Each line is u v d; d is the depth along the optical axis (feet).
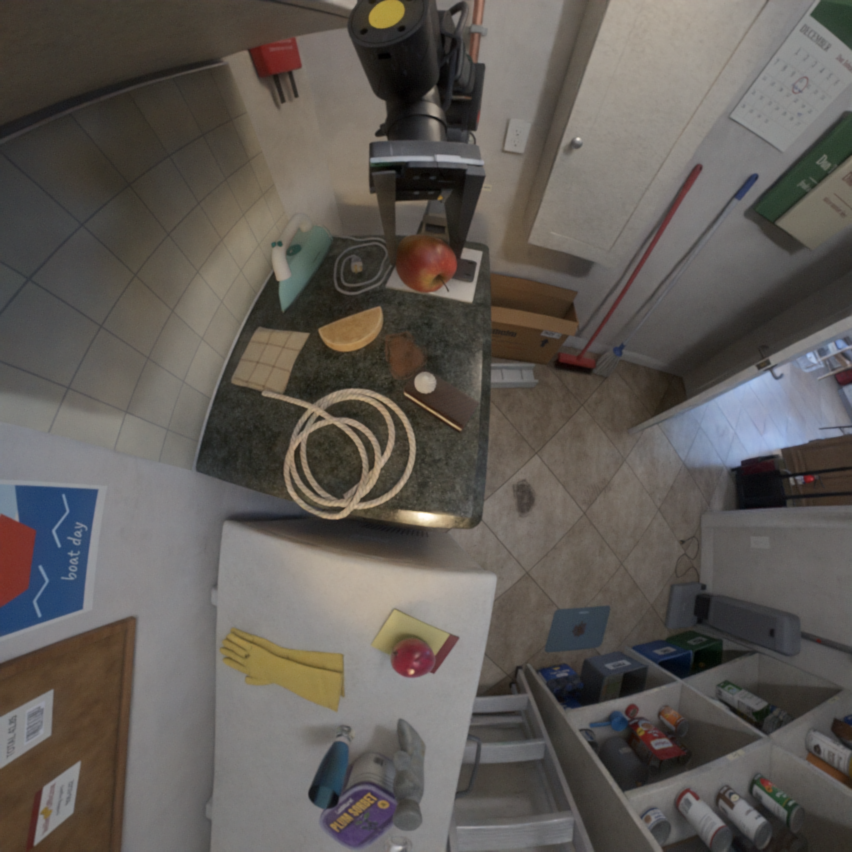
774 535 2.252
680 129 0.993
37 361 0.420
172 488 1.218
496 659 3.282
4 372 0.324
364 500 1.420
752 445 4.607
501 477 4.404
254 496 2.244
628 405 4.908
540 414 4.793
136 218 0.661
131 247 0.692
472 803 1.304
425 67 0.338
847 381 5.500
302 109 1.444
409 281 0.795
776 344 2.513
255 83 0.898
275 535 1.572
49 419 0.478
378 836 0.534
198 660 1.113
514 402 4.860
